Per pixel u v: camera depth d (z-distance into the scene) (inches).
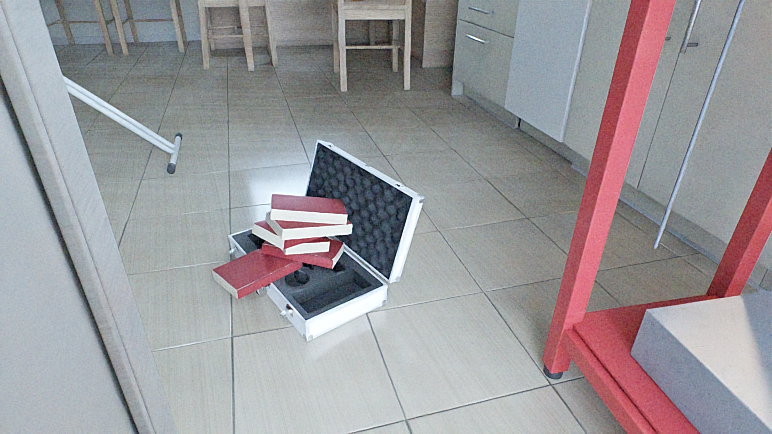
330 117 93.41
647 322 30.43
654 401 29.14
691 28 47.21
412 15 136.72
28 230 13.44
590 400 36.41
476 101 102.46
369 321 43.72
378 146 80.63
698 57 48.61
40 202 14.52
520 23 77.54
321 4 150.60
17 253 12.61
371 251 46.78
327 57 141.10
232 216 59.62
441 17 126.02
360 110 97.62
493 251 53.74
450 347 40.92
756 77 43.36
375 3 105.23
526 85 78.17
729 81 45.83
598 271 50.95
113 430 17.85
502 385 37.49
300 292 43.84
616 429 34.26
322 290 45.44
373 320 43.70
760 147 43.82
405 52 107.86
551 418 34.94
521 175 71.43
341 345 40.93
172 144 76.20
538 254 53.35
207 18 132.62
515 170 72.97
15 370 11.62
